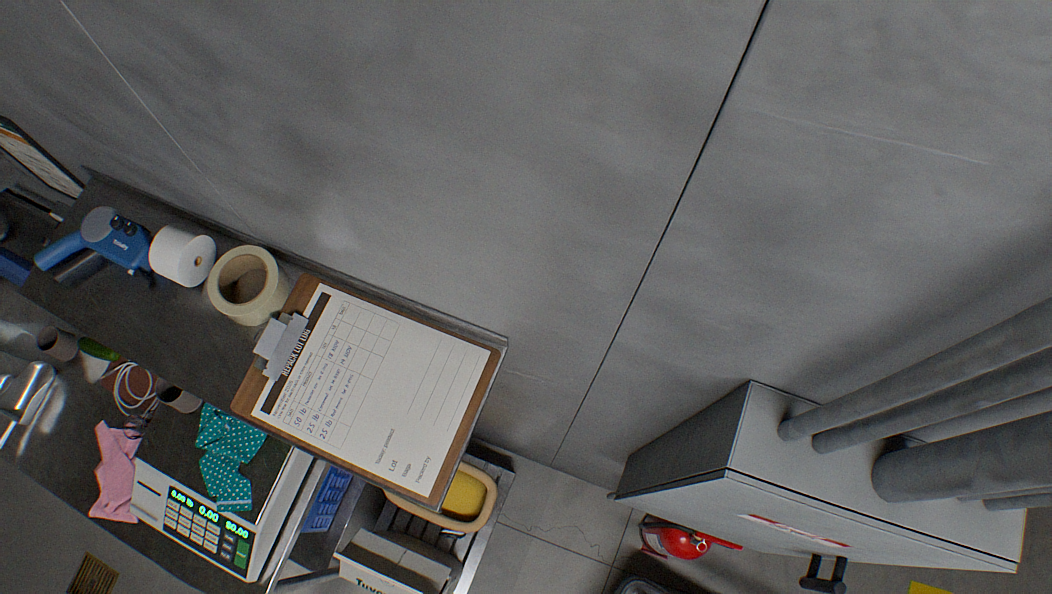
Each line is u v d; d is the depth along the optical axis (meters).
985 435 0.404
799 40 0.231
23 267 1.558
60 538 2.124
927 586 2.065
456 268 0.643
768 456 0.568
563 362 0.817
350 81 0.392
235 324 0.851
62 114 0.717
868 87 0.236
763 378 0.586
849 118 0.256
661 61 0.274
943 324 0.369
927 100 0.227
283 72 0.412
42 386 1.487
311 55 0.380
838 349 0.465
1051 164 0.222
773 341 0.500
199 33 0.404
